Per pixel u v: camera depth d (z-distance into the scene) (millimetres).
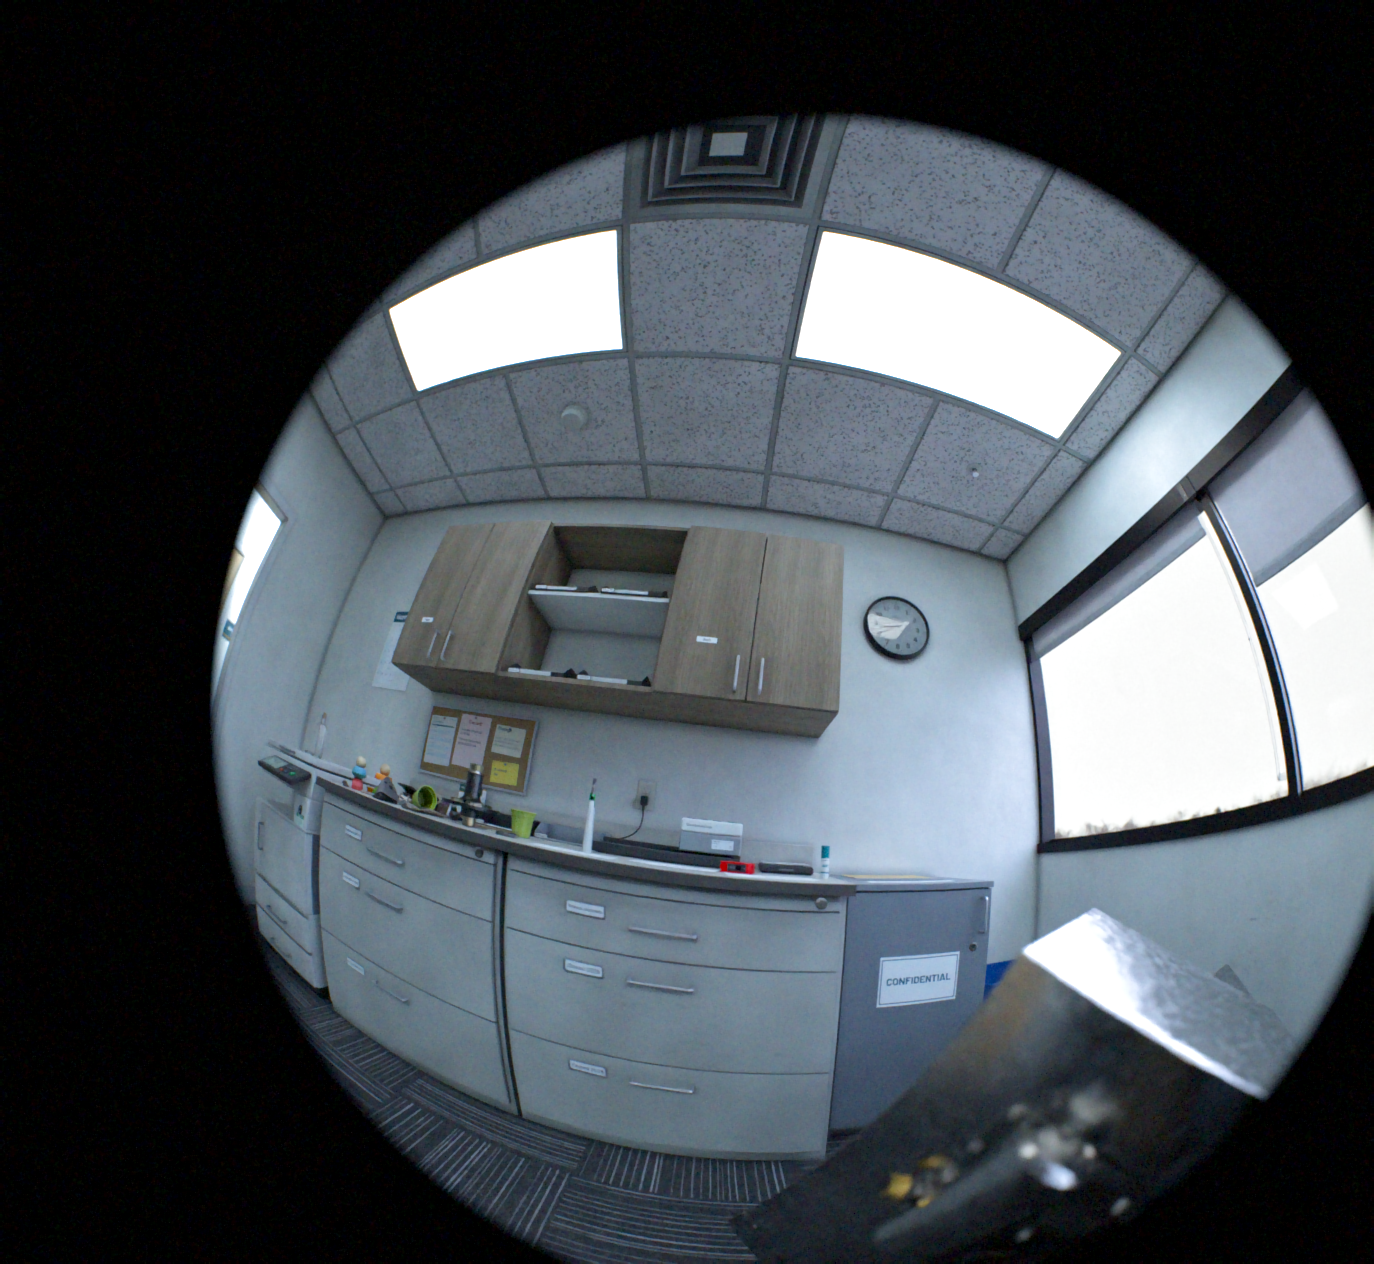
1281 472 530
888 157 384
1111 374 984
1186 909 892
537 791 1476
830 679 1450
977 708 1927
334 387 579
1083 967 298
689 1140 725
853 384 1320
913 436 1539
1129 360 881
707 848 1304
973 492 1799
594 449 1598
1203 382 688
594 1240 267
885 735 1805
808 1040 889
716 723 1643
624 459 1684
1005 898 1677
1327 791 451
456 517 1754
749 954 940
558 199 385
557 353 1060
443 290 530
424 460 1361
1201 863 883
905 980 1080
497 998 771
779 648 1452
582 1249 221
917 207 566
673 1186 560
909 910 1148
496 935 832
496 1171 354
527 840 1048
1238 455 671
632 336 1069
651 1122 727
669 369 1239
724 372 1275
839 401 1406
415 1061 585
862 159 404
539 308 828
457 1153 334
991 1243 122
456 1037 669
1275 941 505
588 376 1204
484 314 748
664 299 929
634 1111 730
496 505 1819
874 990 1059
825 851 1199
